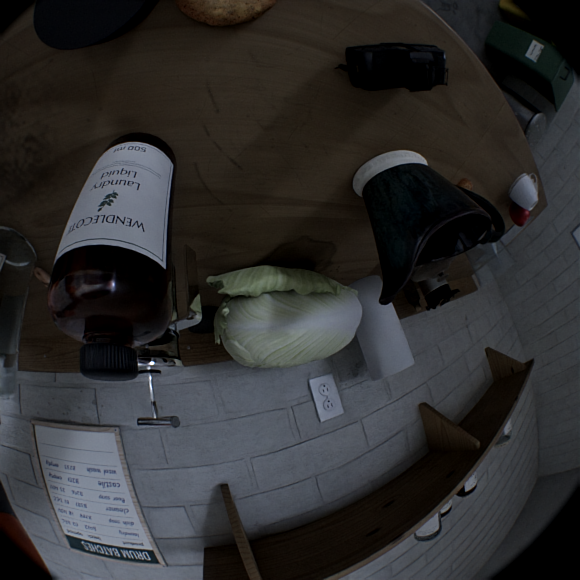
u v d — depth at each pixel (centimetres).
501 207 36.9
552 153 42.3
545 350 65.2
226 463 38.7
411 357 42.7
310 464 41.7
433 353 65.5
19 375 30.5
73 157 12.3
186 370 47.7
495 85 10.2
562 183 42.6
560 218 51.0
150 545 20.3
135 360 9.2
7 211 11.6
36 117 7.2
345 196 26.5
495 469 40.8
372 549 16.7
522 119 44.8
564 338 50.8
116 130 12.4
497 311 92.0
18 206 12.2
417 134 18.8
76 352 39.5
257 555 21.8
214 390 47.4
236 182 21.3
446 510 24.3
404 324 68.8
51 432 27.3
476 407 54.4
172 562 19.1
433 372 61.8
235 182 21.2
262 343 28.1
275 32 9.1
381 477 41.2
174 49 8.6
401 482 37.0
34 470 19.1
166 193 13.1
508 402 39.4
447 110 15.4
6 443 17.8
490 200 33.2
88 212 8.5
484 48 36.1
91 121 10.6
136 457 33.7
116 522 21.2
